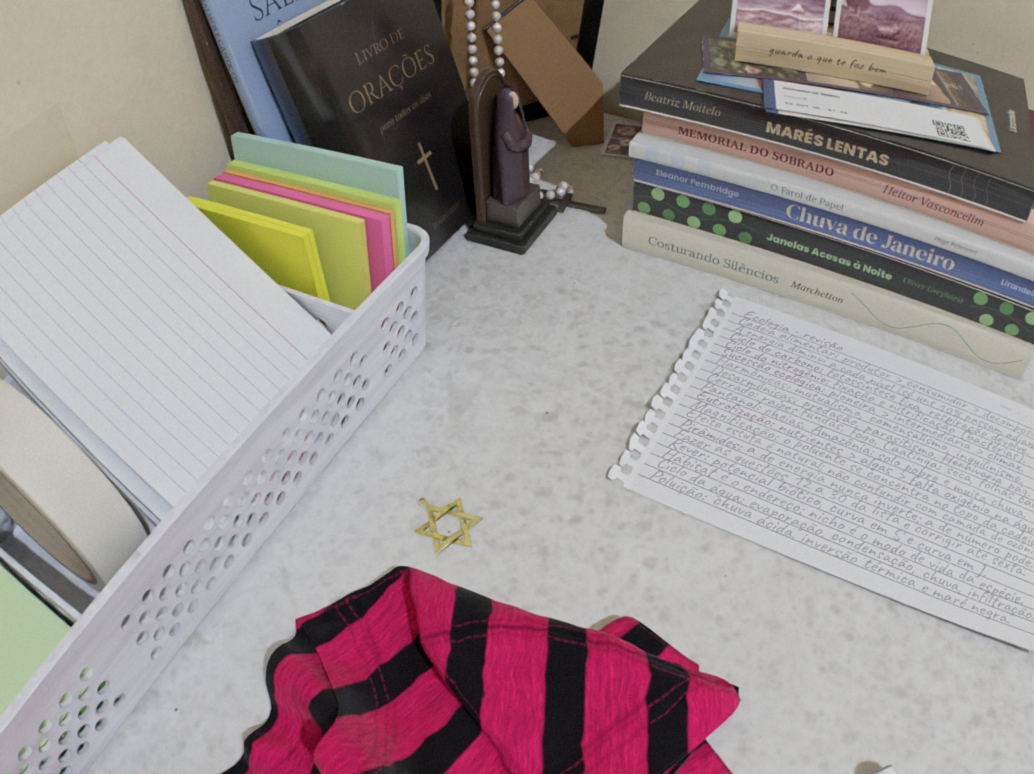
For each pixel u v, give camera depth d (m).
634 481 0.322
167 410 0.284
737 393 0.353
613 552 0.300
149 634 0.249
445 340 0.384
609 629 0.267
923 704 0.248
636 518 0.310
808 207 0.359
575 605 0.285
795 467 0.323
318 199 0.332
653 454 0.331
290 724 0.252
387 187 0.325
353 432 0.341
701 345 0.376
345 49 0.342
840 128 0.325
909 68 0.341
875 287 0.370
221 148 0.380
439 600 0.270
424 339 0.372
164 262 0.302
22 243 0.271
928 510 0.304
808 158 0.346
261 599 0.289
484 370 0.369
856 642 0.267
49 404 0.265
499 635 0.259
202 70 0.348
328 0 0.369
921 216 0.334
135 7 0.297
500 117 0.388
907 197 0.332
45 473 0.227
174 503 0.274
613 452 0.333
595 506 0.314
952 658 0.259
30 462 0.225
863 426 0.337
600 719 0.243
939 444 0.328
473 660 0.256
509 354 0.375
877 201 0.342
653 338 0.380
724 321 0.387
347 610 0.282
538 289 0.408
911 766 0.233
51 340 0.267
